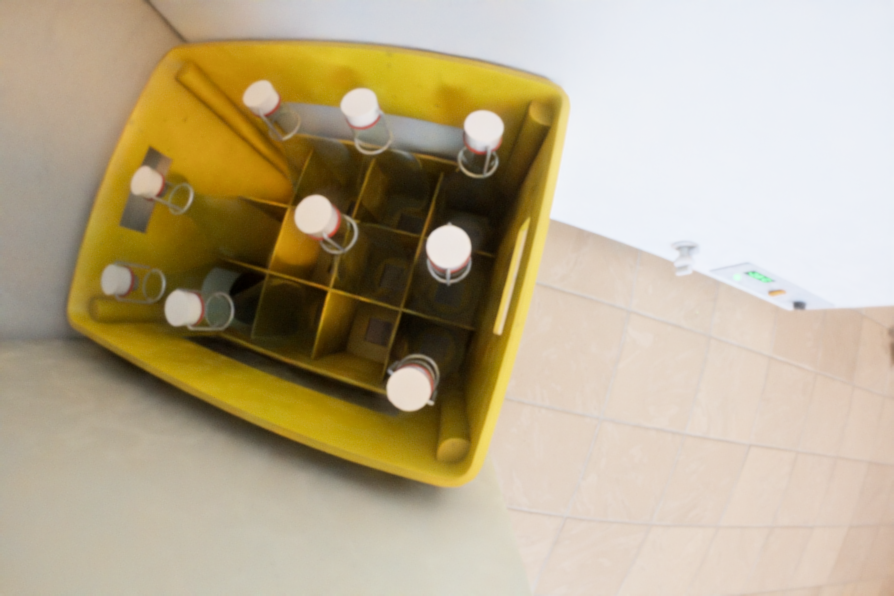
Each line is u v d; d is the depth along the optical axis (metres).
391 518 0.163
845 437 0.492
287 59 0.217
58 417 0.114
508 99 0.223
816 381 0.503
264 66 0.228
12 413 0.096
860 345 0.507
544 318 0.516
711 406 0.503
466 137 0.206
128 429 0.140
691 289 0.517
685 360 0.509
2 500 0.060
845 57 0.089
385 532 0.148
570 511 0.493
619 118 0.221
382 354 0.502
